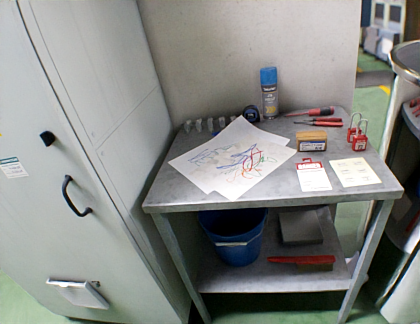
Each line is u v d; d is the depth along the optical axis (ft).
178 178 2.539
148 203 2.293
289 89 3.244
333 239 3.663
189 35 2.950
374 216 2.207
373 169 2.134
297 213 4.065
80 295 3.118
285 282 3.263
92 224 2.252
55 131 1.651
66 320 4.307
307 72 3.085
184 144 3.128
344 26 2.702
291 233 3.763
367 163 2.215
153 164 2.970
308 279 3.235
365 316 3.568
